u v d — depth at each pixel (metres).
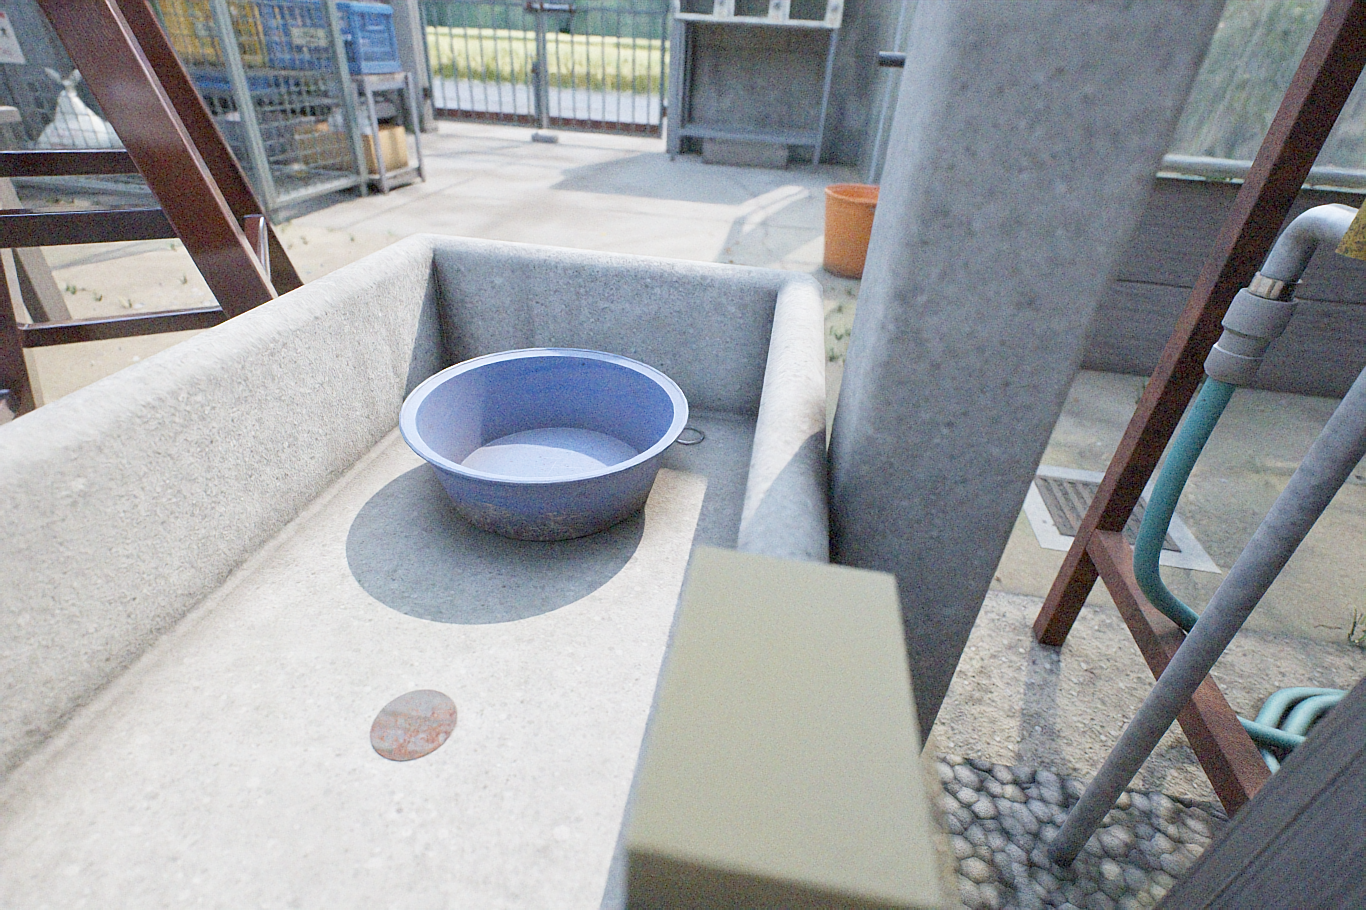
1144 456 0.701
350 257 2.075
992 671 0.815
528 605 0.437
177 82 0.801
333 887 0.289
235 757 0.337
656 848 0.137
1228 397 0.490
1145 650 0.631
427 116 4.462
